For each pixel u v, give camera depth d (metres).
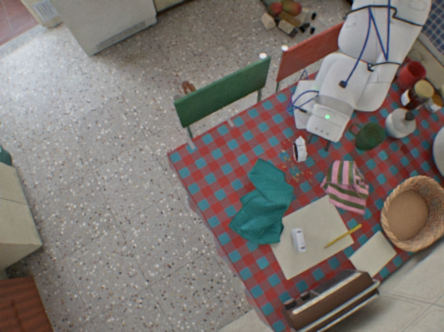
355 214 0.813
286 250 0.787
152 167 1.653
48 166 1.665
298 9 1.841
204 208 0.825
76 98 1.804
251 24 1.964
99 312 1.416
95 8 1.500
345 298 0.621
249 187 0.842
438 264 0.635
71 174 1.647
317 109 0.525
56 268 1.484
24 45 1.967
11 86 1.855
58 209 1.584
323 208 0.820
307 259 0.778
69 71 1.874
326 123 0.519
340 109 0.497
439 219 0.757
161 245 1.522
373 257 0.768
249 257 0.783
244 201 0.824
